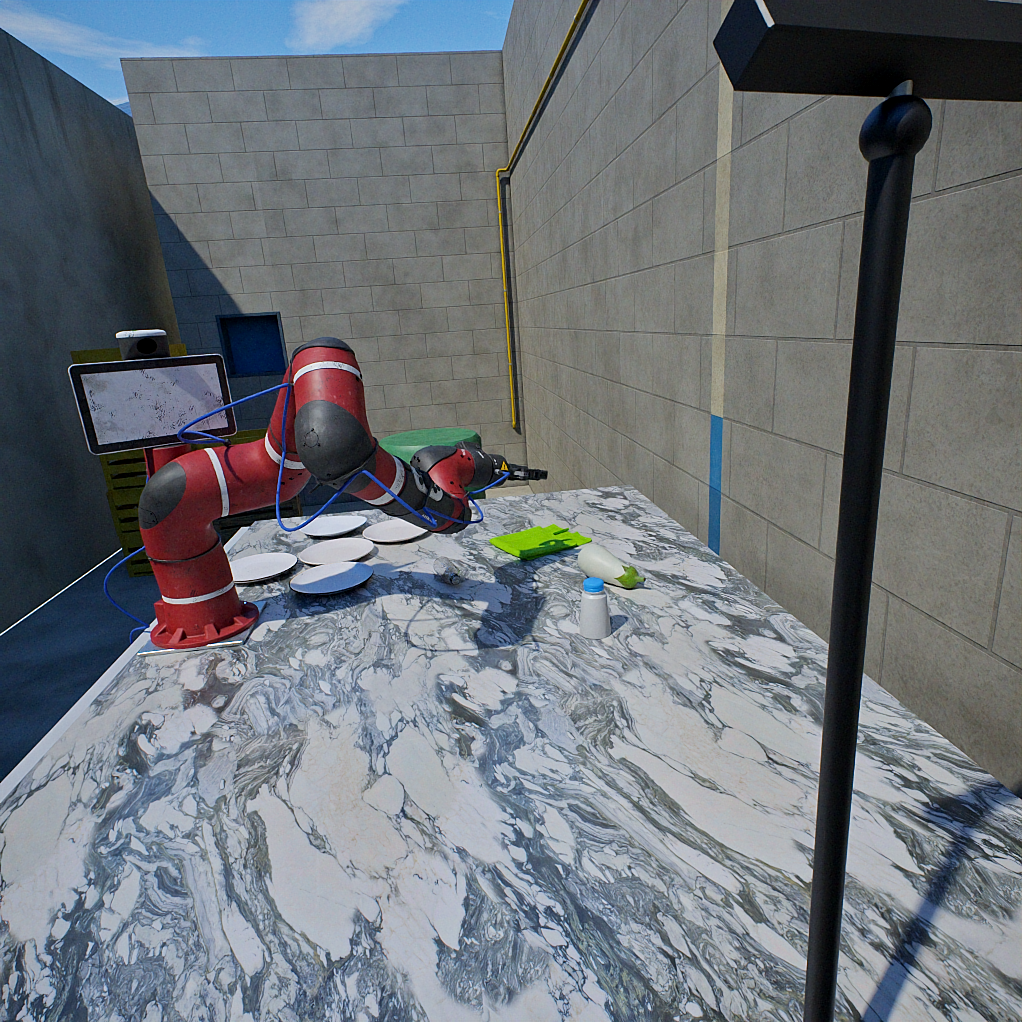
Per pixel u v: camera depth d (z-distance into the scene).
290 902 0.710
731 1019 0.567
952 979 0.589
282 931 0.677
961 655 0.928
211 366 1.271
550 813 0.808
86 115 5.028
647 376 2.200
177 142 4.846
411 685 1.114
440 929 0.666
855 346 0.316
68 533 4.231
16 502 3.767
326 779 0.897
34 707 2.802
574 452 3.602
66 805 0.887
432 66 4.903
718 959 0.618
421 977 0.620
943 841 0.733
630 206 2.211
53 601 3.953
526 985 0.606
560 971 0.616
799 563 1.337
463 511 1.264
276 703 1.090
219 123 4.844
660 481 2.169
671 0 1.719
